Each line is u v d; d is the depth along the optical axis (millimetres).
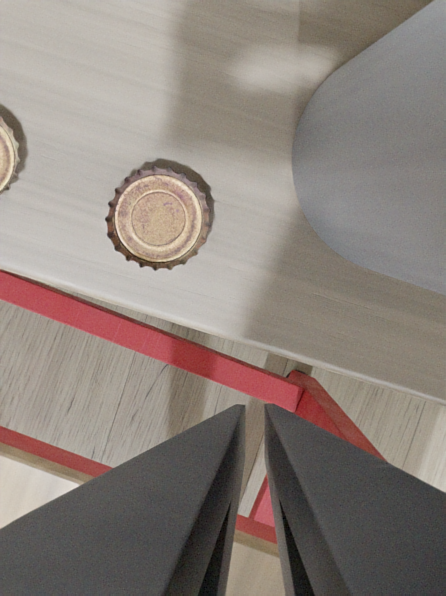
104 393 1204
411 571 81
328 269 293
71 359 1197
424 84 146
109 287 290
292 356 296
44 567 82
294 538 113
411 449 1235
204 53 284
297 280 293
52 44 281
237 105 286
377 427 1229
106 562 84
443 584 78
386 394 1225
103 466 491
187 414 1213
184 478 107
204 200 283
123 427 1210
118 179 287
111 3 281
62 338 1193
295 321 294
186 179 282
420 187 151
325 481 105
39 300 1051
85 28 281
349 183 205
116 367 1201
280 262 292
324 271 293
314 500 99
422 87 147
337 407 1021
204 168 288
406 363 298
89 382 1201
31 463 447
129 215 287
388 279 295
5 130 282
